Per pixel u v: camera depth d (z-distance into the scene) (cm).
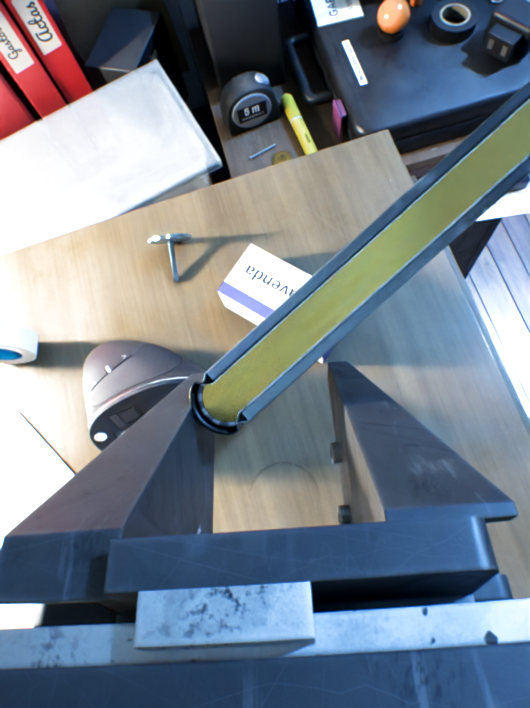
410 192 12.7
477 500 7.4
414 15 63.7
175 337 44.1
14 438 42.6
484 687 6.0
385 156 47.1
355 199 46.1
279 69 67.4
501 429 38.8
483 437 38.8
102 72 62.1
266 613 6.3
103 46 62.4
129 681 6.4
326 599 7.6
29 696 6.4
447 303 42.2
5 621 37.3
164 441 11.0
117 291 46.0
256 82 62.3
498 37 56.8
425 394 40.2
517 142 12.6
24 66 55.5
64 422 42.9
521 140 12.6
